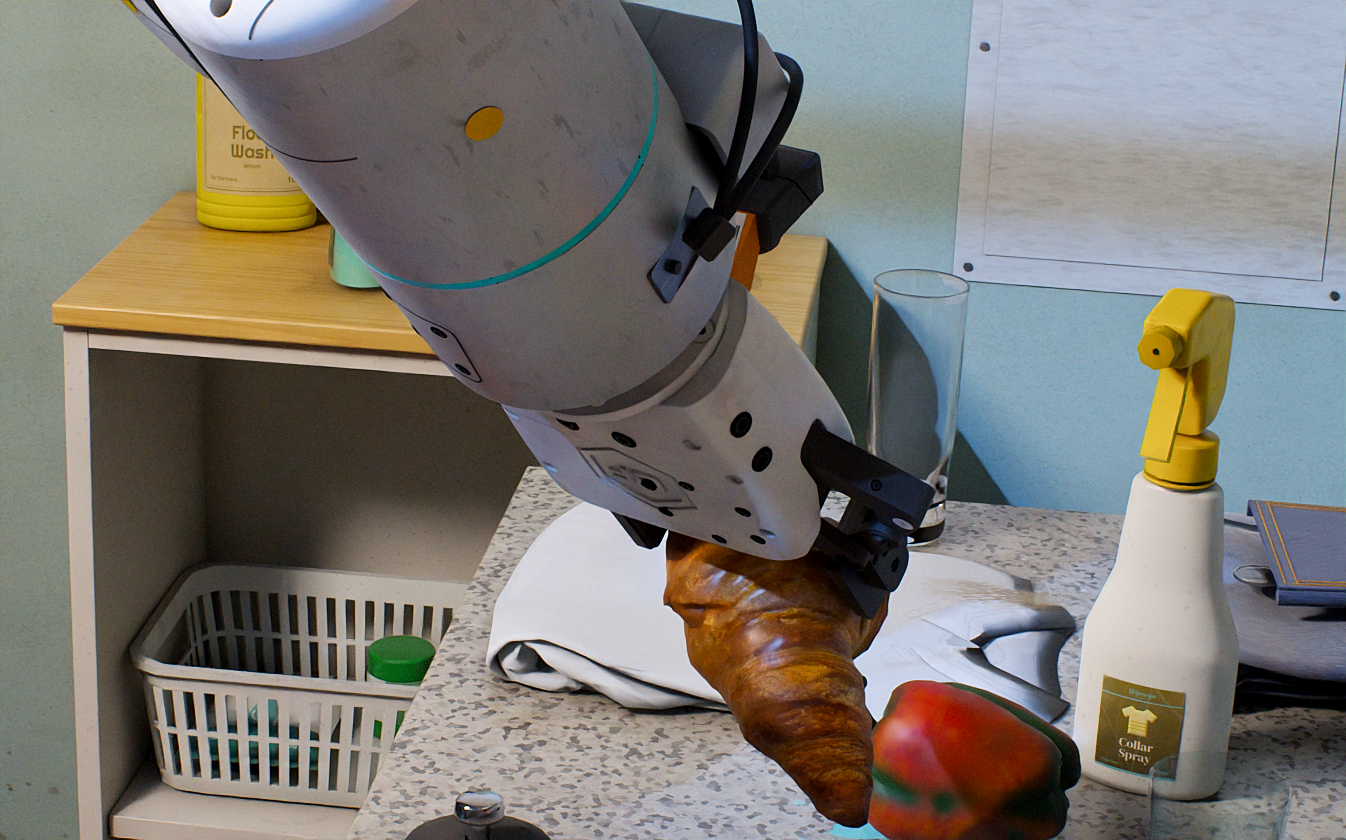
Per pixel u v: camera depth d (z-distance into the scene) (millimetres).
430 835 1200
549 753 1303
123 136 2215
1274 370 2162
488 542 2278
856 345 2197
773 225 899
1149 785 1279
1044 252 2152
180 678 2073
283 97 690
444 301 770
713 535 917
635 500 921
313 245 2089
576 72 722
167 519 2186
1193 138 2110
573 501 1607
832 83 2134
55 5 2187
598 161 743
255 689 2069
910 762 1191
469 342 790
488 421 2245
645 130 760
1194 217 2129
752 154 815
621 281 777
